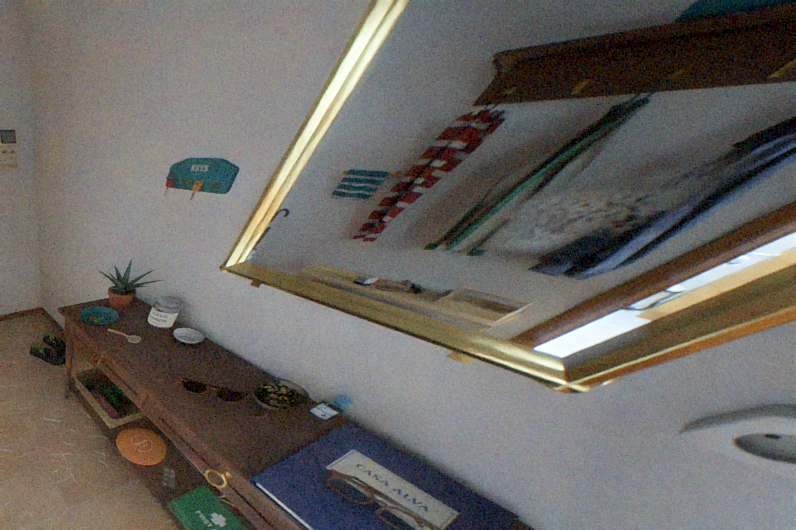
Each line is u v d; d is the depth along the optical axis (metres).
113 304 1.003
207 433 0.573
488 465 0.453
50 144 1.282
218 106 0.610
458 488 0.456
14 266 1.948
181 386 0.686
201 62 0.608
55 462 1.249
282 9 0.471
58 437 1.357
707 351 0.290
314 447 0.522
